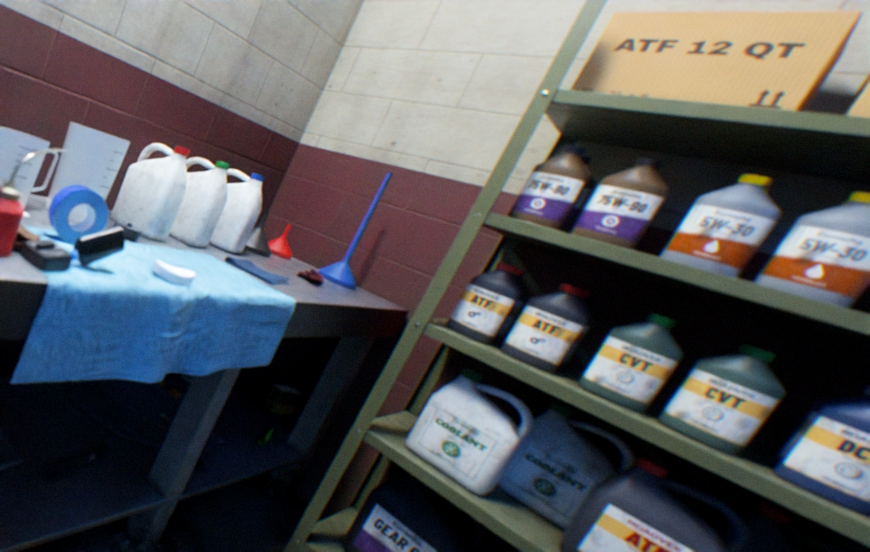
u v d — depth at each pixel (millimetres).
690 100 1076
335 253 1929
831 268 895
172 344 958
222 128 1833
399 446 1358
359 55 1979
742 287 928
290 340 2017
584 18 1164
